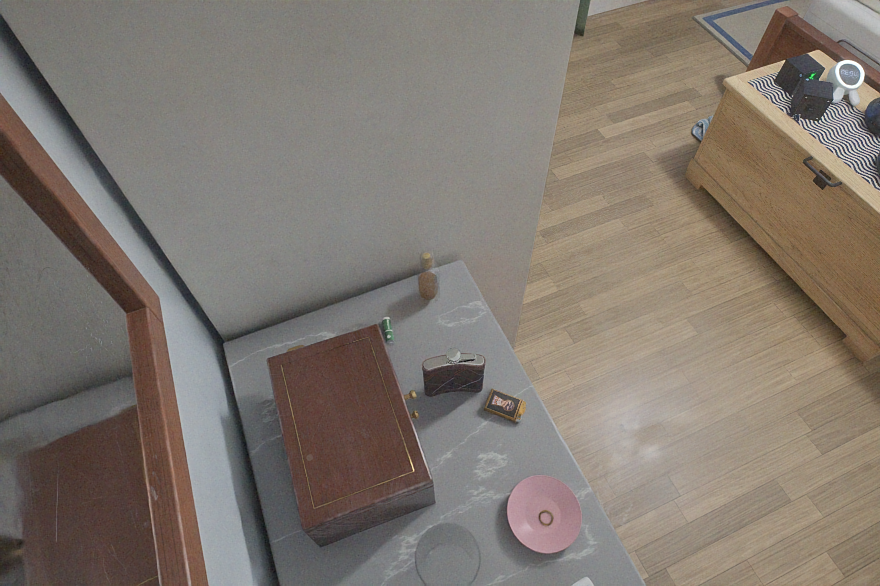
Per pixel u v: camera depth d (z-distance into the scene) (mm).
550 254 2144
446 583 750
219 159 702
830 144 1785
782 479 1661
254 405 896
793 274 2004
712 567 1531
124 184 676
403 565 763
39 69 545
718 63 2810
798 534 1576
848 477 1662
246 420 882
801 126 1835
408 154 824
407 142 805
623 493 1644
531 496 805
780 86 1951
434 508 804
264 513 804
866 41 2039
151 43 567
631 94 2680
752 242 2165
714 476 1668
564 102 2653
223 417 851
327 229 876
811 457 1697
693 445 1722
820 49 2134
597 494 1643
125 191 684
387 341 945
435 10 665
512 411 871
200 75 612
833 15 2116
